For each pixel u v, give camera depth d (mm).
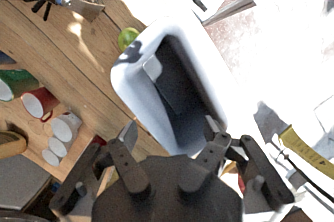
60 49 258
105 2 225
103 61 281
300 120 1585
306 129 1688
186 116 319
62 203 51
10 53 249
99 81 303
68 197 54
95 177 85
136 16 244
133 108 192
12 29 228
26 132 420
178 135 282
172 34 162
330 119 1626
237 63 1194
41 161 503
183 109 346
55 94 308
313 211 3915
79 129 423
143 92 225
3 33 231
